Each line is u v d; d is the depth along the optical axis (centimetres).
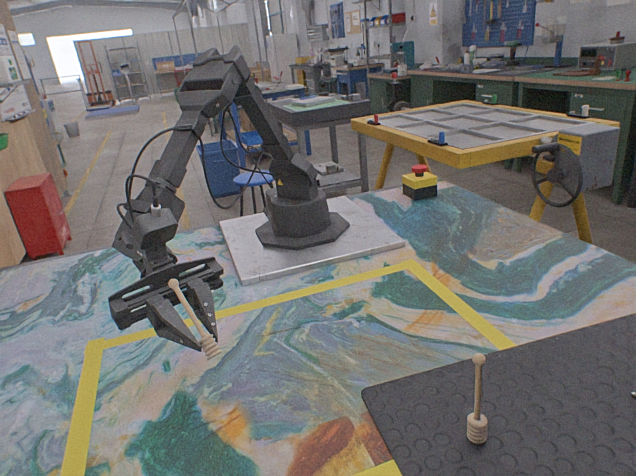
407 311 74.5
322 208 101.1
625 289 73.8
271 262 92.9
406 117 219.2
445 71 490.8
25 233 332.7
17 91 399.5
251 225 112.9
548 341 63.7
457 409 54.3
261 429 55.0
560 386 55.9
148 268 60.9
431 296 77.8
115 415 59.7
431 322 71.1
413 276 84.7
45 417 60.7
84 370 69.0
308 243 97.3
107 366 69.4
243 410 58.1
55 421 59.8
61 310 86.8
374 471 48.1
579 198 154.6
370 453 50.2
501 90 412.5
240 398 60.2
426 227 104.4
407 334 68.9
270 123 88.8
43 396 64.6
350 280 85.7
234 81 74.4
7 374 70.2
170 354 70.5
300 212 98.5
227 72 73.9
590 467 45.7
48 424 59.5
